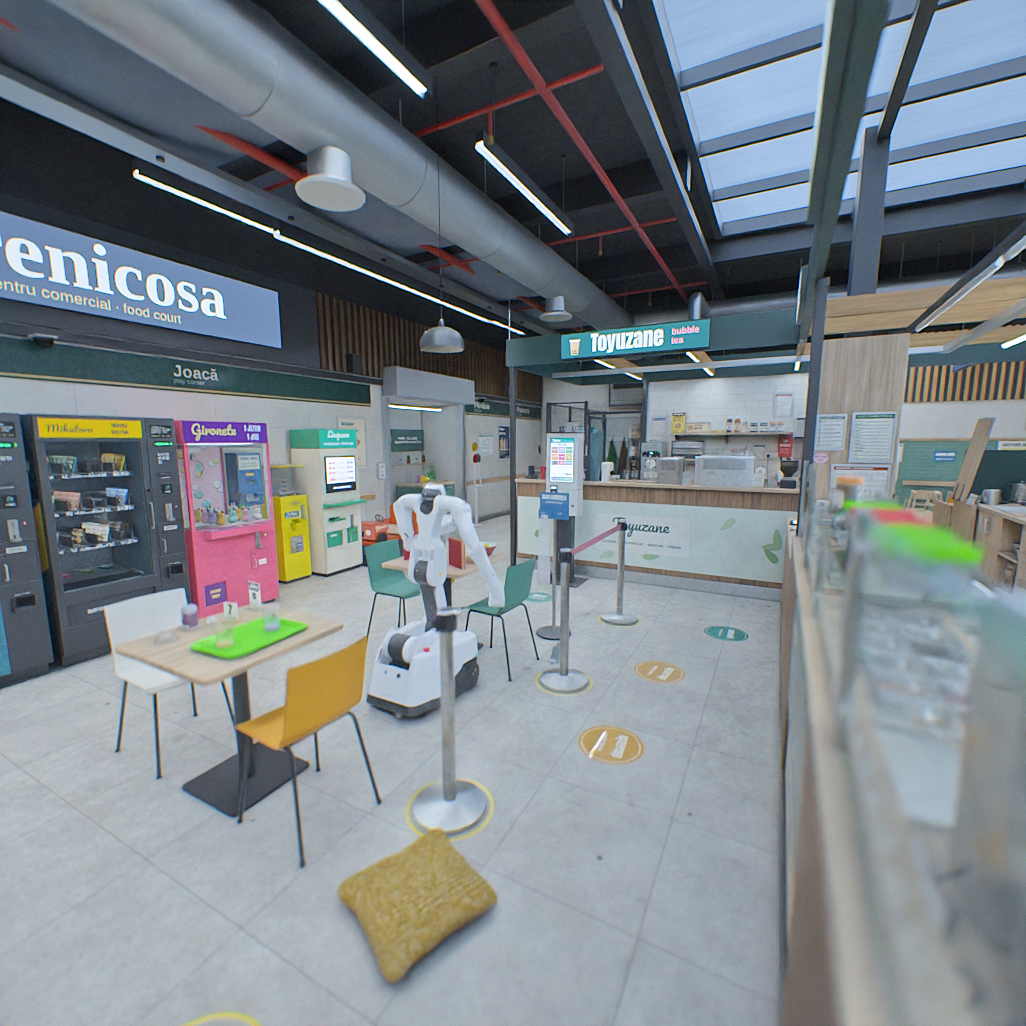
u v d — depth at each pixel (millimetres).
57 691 3309
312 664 1919
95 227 4266
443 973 1552
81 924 1712
